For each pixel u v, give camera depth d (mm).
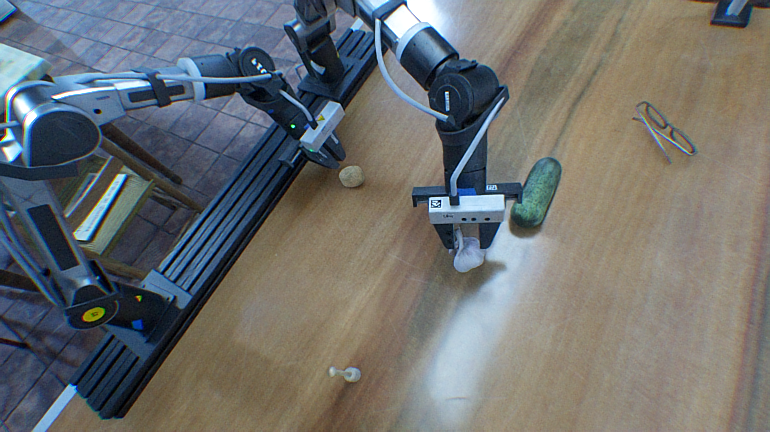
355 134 807
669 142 638
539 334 541
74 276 495
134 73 433
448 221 434
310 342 610
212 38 2531
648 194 603
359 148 785
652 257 556
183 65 478
